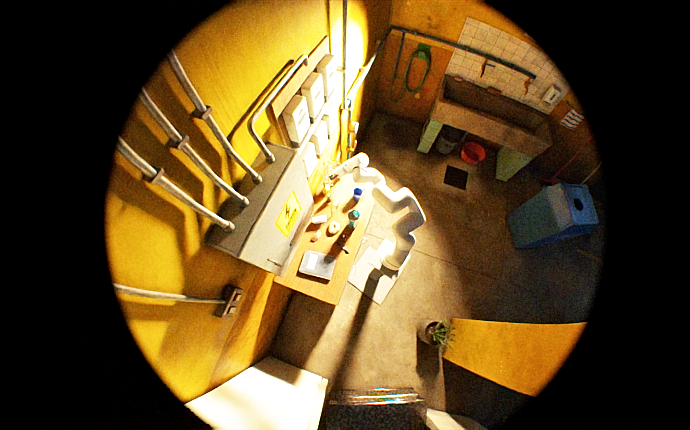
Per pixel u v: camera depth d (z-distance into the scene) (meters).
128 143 0.360
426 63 2.189
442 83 2.259
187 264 0.653
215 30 0.444
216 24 0.436
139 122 0.368
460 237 2.515
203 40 0.428
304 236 1.597
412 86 2.617
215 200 0.696
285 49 0.748
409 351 2.054
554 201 1.904
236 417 0.863
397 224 0.989
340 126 1.798
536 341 1.057
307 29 0.821
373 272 1.998
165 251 0.551
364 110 2.491
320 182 1.768
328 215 1.667
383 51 2.333
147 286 0.513
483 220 2.612
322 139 1.289
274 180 0.804
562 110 2.089
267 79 0.726
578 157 2.488
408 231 0.993
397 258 1.108
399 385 1.937
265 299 1.453
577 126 2.140
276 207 0.839
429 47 2.126
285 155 0.847
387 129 3.047
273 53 0.696
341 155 2.173
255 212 0.754
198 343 0.819
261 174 0.810
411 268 2.355
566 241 2.573
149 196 0.457
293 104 0.883
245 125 0.712
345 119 1.868
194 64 0.441
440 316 2.188
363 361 2.004
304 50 0.870
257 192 0.783
